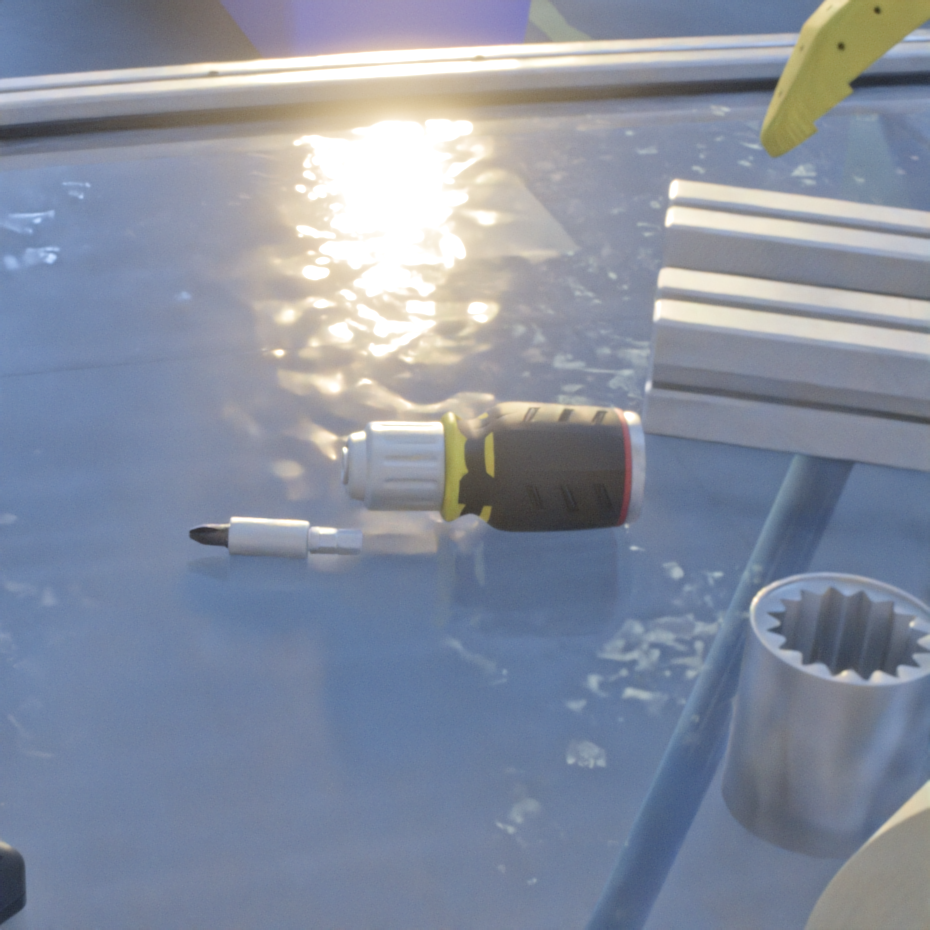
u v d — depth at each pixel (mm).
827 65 442
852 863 394
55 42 3303
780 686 532
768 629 542
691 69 978
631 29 3381
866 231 767
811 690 526
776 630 544
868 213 771
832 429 703
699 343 699
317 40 3097
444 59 972
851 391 702
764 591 553
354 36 3105
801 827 545
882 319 705
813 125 447
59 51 3270
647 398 714
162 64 3225
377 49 3123
